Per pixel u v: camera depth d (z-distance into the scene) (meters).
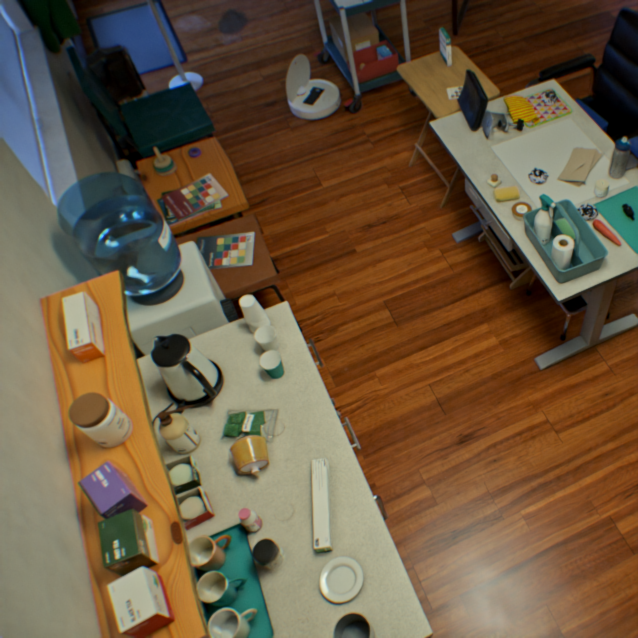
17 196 1.861
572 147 2.908
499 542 2.705
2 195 1.746
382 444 2.957
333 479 1.923
